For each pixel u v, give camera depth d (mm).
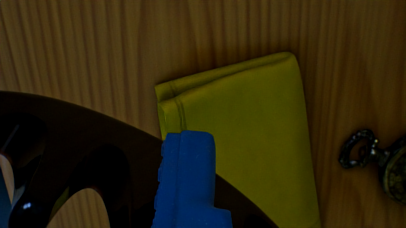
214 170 136
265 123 298
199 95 281
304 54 288
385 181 322
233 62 289
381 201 343
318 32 282
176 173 131
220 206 164
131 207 142
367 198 341
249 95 287
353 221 351
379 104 306
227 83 282
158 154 173
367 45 287
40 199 127
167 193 126
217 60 288
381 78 298
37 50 280
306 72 294
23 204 125
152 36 279
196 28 278
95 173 154
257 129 299
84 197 332
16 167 141
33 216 125
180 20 275
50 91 293
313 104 304
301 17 277
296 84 287
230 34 280
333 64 292
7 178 322
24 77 288
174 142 139
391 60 292
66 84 291
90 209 337
